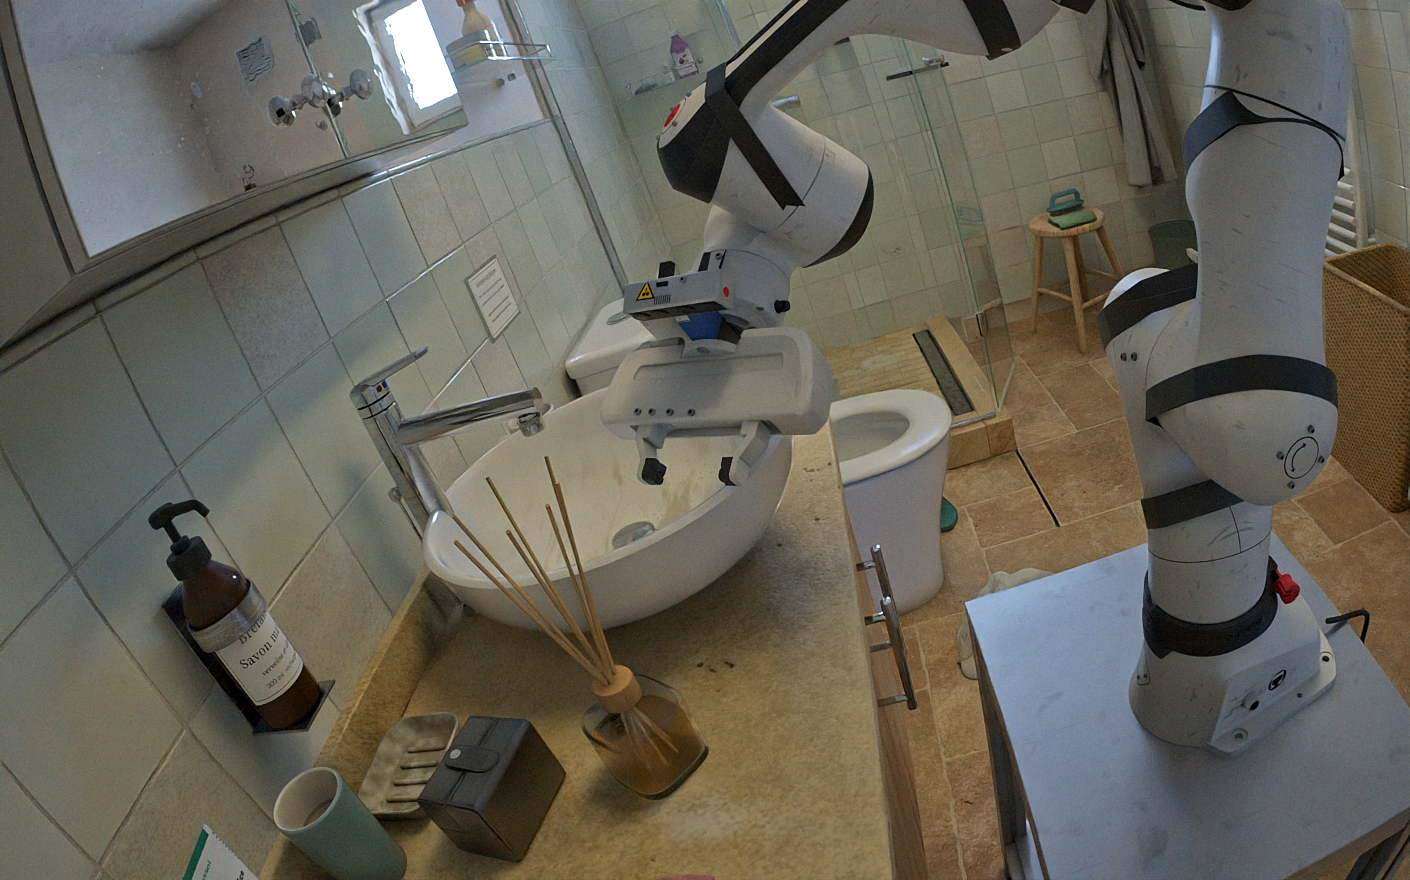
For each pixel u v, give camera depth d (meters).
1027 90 2.526
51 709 0.357
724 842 0.483
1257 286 0.374
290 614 0.637
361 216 0.921
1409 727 0.432
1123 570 0.785
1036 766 0.620
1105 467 1.953
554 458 0.939
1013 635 0.774
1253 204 0.370
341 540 0.743
